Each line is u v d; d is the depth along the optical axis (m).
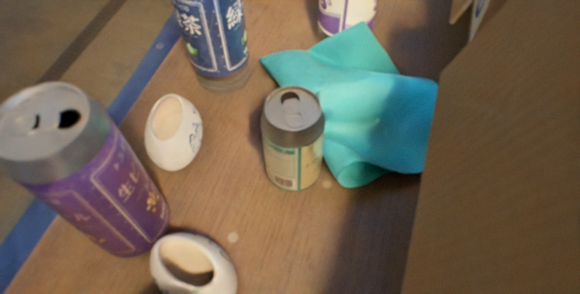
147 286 0.337
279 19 0.520
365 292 0.335
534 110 0.174
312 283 0.339
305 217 0.371
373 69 0.459
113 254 0.336
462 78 0.264
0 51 1.277
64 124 0.277
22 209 0.979
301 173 0.346
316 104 0.315
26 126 0.227
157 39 1.301
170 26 1.335
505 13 0.242
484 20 0.429
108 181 0.251
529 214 0.150
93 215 0.266
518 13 0.226
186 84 0.460
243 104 0.444
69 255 0.352
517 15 0.226
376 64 0.455
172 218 0.371
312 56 0.476
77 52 1.273
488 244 0.166
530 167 0.160
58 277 0.341
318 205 0.378
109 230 0.289
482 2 0.464
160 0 1.412
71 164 0.223
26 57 1.262
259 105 0.443
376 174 0.386
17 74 1.223
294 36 0.503
